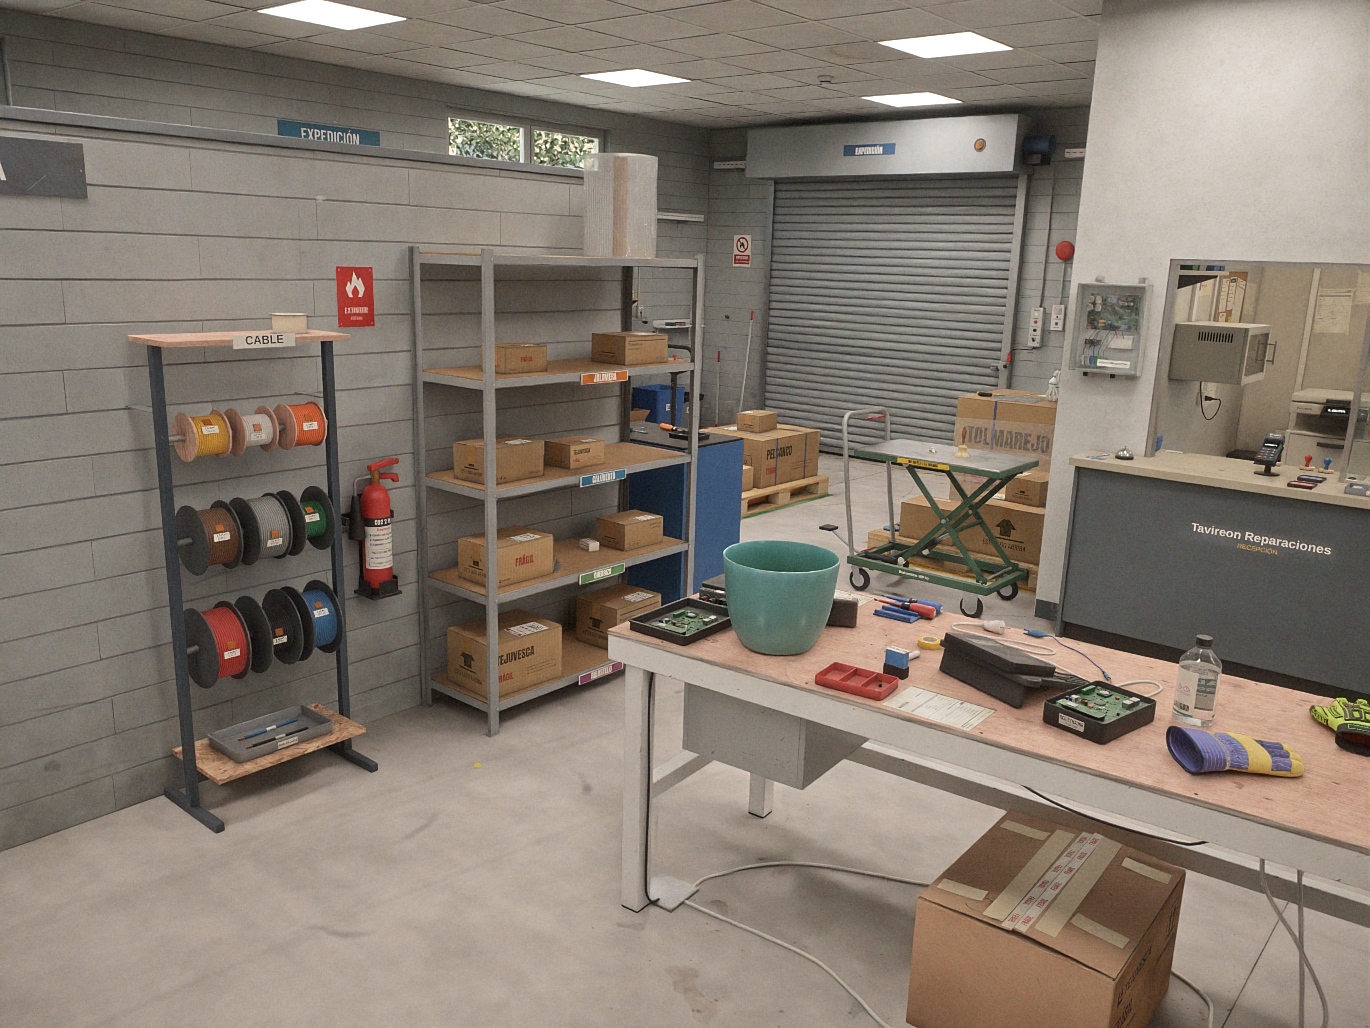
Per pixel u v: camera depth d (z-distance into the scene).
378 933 2.902
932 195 9.128
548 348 4.547
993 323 8.972
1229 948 2.953
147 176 3.207
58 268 3.067
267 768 3.791
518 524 4.594
